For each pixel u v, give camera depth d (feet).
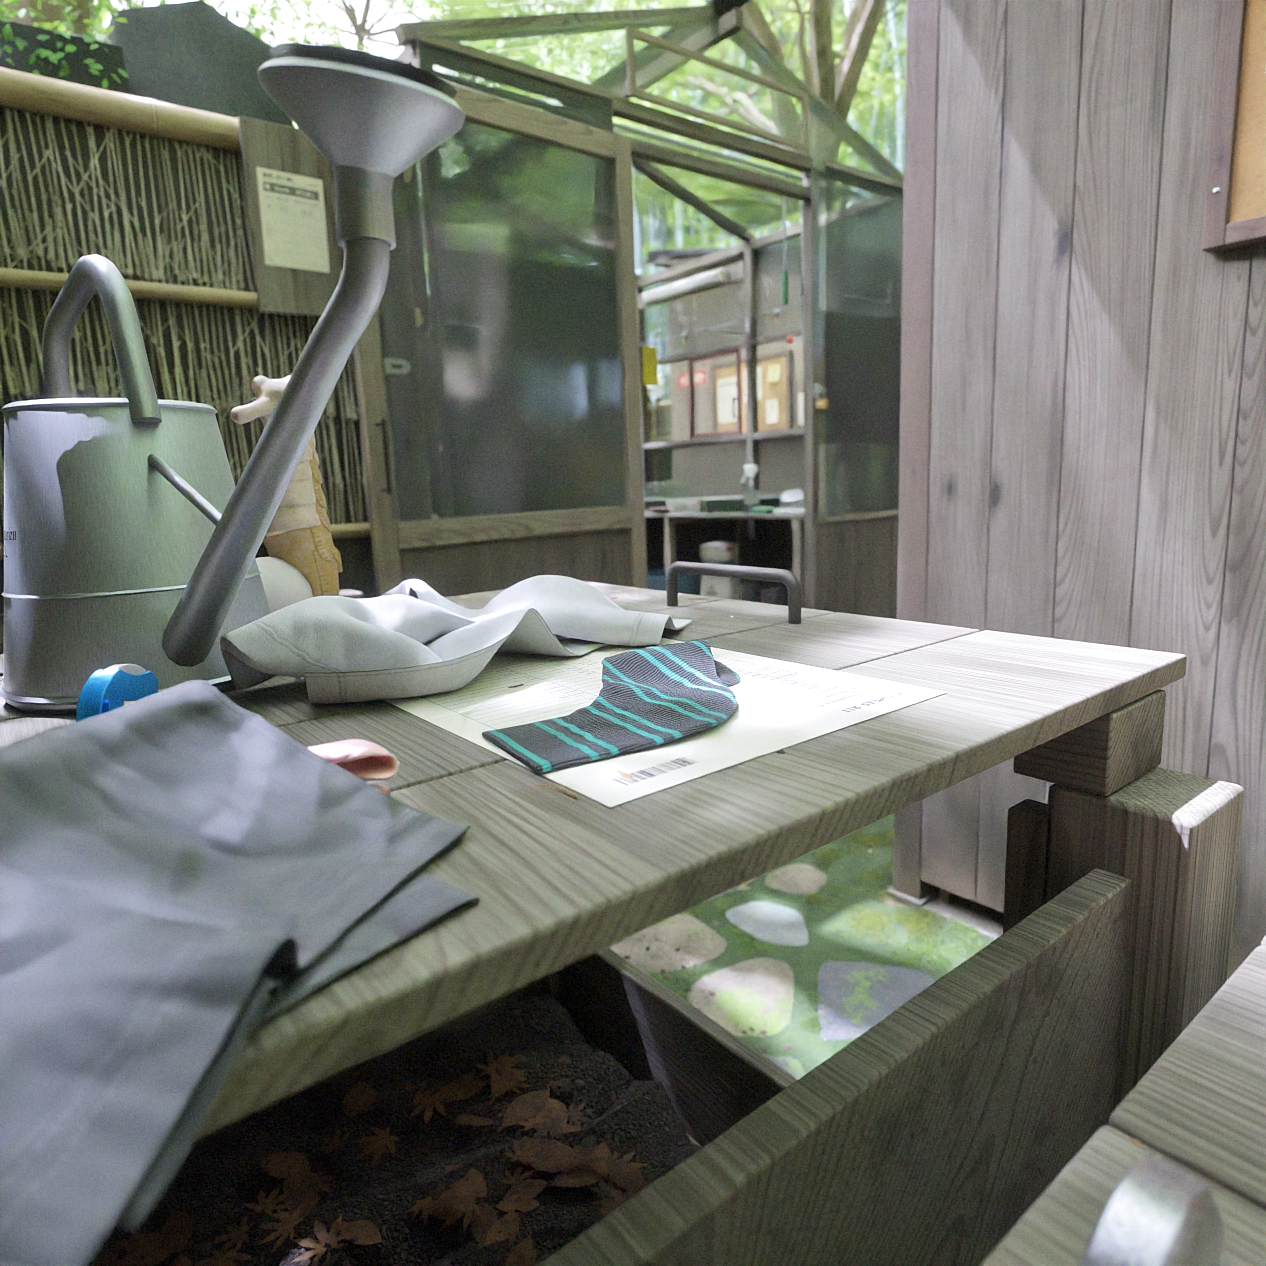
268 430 1.070
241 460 6.543
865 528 11.408
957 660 1.572
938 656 1.611
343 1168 2.337
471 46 7.177
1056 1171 1.304
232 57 7.252
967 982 1.107
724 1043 2.425
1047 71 4.529
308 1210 2.175
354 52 0.773
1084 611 4.779
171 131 5.927
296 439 1.070
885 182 10.819
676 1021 2.592
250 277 6.397
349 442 7.029
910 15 5.090
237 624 1.585
